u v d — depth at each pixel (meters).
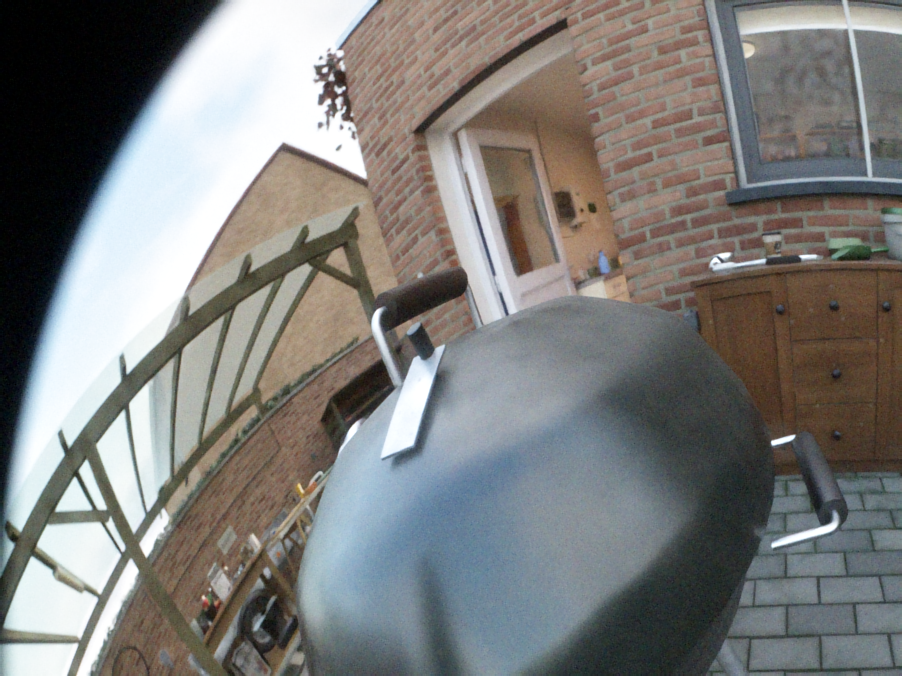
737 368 1.369
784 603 1.251
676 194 1.154
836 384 1.349
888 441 1.479
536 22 0.451
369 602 0.127
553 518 0.151
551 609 0.153
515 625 0.147
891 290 1.059
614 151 1.003
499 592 0.143
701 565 0.193
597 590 0.161
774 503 1.582
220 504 1.759
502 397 0.150
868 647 1.092
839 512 0.285
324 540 0.134
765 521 0.244
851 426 1.458
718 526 0.201
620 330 0.193
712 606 0.203
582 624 0.159
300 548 2.022
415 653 0.134
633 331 0.196
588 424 0.159
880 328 1.165
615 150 1.000
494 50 0.501
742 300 1.183
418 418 0.137
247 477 2.158
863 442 1.497
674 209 1.202
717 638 0.272
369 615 0.128
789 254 1.304
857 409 1.404
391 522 0.128
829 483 0.290
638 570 0.170
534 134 1.666
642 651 0.177
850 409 1.409
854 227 1.172
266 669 1.435
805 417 1.466
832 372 1.319
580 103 1.624
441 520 0.132
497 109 1.174
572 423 0.155
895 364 1.252
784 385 1.386
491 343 0.164
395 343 4.365
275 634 1.660
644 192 1.146
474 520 0.137
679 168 1.073
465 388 0.150
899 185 0.971
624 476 0.168
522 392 0.152
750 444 0.235
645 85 0.787
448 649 0.138
